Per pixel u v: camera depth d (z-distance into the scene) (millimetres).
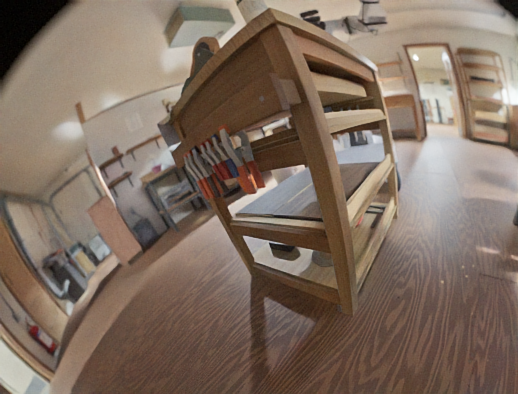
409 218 855
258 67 233
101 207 1416
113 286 1521
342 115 343
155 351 666
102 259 3076
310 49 222
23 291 633
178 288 1038
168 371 564
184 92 346
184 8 473
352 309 540
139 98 1526
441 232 688
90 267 2606
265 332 623
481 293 392
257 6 126
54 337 878
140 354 665
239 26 1208
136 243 1828
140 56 944
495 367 206
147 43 789
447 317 410
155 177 1675
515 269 348
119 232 1642
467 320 363
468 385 229
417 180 1180
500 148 1346
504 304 307
